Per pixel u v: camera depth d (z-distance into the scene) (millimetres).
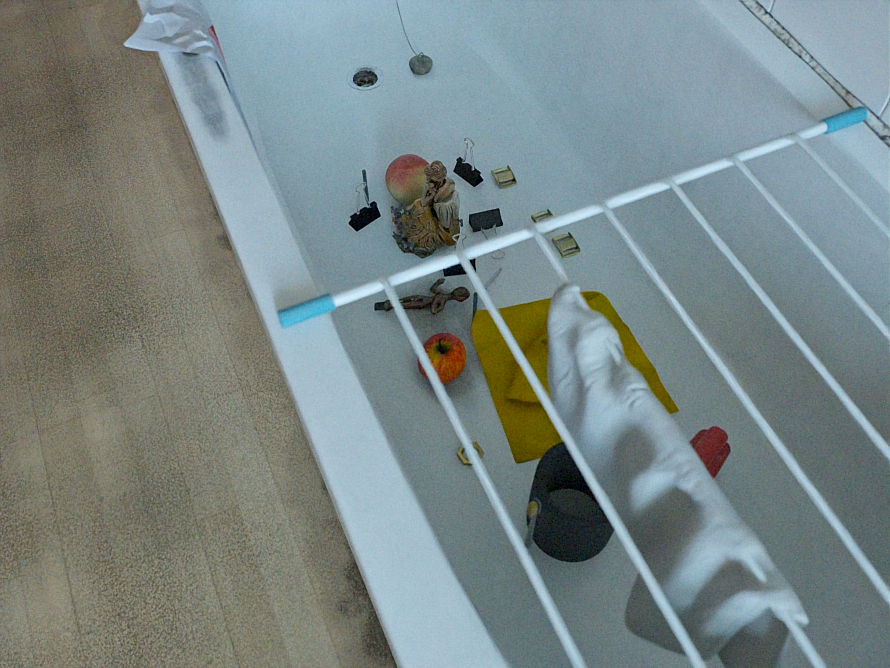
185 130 1737
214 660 1167
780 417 1170
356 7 1665
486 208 1416
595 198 1422
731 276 1193
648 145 1283
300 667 1162
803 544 1096
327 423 738
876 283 946
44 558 1246
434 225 1305
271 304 808
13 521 1277
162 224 1598
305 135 1511
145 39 1010
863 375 1009
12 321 1478
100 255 1558
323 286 1325
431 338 1199
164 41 1007
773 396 1177
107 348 1447
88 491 1304
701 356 1253
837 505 1100
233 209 874
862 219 935
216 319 1479
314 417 741
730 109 1082
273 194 891
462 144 1499
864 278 960
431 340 1196
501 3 1566
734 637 748
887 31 883
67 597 1215
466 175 1443
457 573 1076
